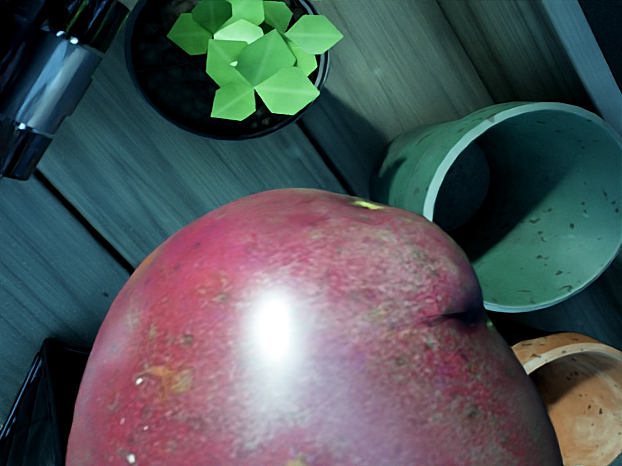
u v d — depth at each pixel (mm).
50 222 360
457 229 438
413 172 328
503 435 78
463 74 417
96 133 356
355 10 384
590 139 347
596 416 429
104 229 370
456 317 84
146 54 288
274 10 262
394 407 74
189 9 289
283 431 72
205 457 74
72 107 131
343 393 74
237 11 251
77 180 359
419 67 406
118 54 349
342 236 83
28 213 355
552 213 394
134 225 375
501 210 426
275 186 396
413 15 396
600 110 347
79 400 92
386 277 80
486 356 83
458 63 414
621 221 356
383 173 387
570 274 363
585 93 344
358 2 383
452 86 416
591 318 505
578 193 379
